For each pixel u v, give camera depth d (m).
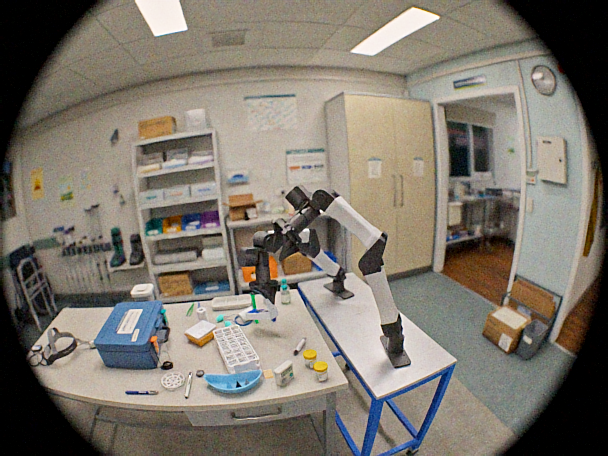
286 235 0.897
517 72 1.524
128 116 2.593
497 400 1.173
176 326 1.149
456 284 2.904
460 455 0.875
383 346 0.973
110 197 2.747
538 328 1.463
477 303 2.419
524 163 1.763
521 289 1.832
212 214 3.016
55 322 1.010
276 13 1.564
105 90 2.297
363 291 1.442
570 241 1.340
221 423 0.766
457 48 1.965
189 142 2.864
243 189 3.132
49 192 2.454
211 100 2.812
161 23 1.329
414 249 3.147
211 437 1.229
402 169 2.881
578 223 1.244
